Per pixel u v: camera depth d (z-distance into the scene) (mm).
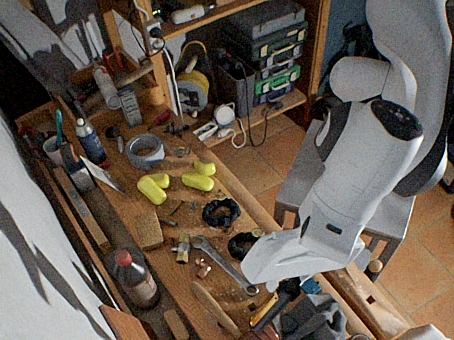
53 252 704
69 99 1327
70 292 609
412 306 1805
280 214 1243
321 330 901
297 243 555
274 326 973
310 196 524
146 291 986
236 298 1014
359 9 1859
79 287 771
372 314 950
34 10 1503
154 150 1181
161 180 1145
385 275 1882
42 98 1710
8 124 1492
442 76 498
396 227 1100
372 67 839
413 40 497
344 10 1825
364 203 482
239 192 1136
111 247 1152
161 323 1065
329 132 497
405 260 1896
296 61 2137
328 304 965
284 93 2119
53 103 1404
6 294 315
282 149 2251
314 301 966
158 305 1086
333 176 481
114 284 1081
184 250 1053
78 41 1744
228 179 1158
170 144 1241
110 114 1258
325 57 2059
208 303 984
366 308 958
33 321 345
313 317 917
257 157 2251
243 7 1450
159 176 1152
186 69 1844
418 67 527
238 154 2277
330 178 488
